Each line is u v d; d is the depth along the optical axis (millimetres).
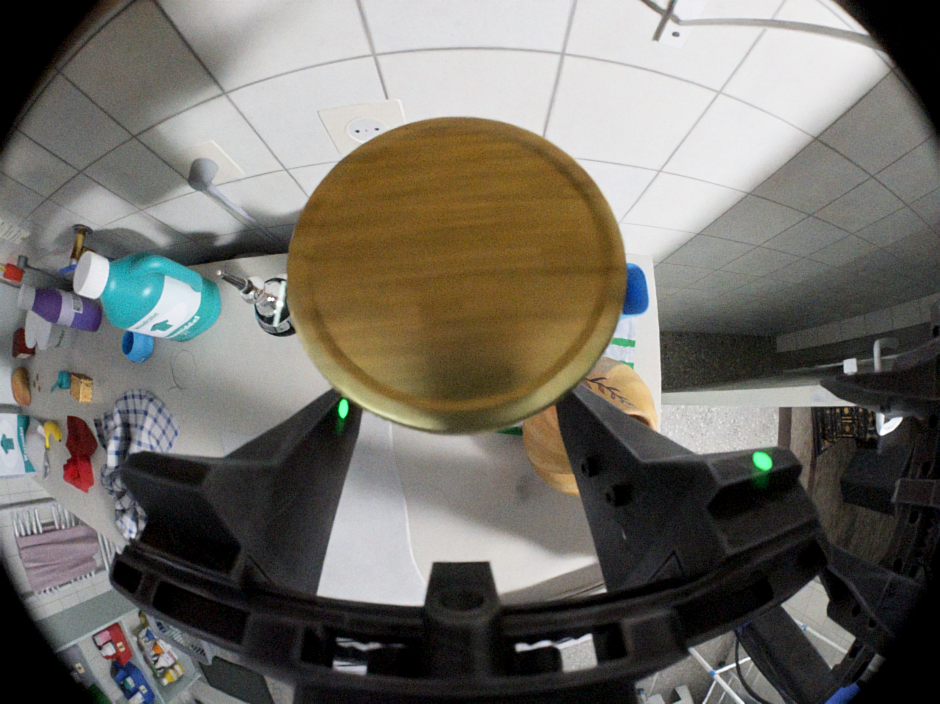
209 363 492
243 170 349
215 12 125
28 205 204
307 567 79
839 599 66
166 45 131
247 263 510
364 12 168
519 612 55
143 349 459
